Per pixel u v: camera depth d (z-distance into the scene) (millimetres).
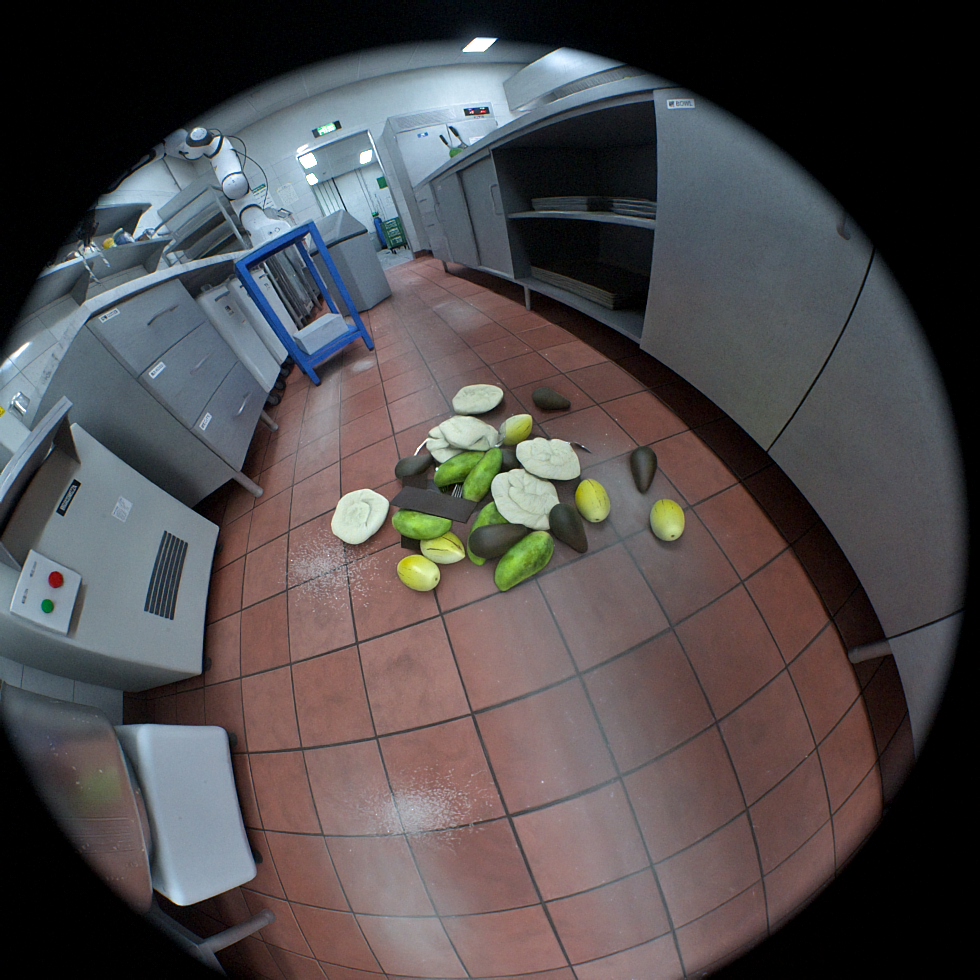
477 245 1186
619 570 518
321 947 202
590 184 649
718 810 258
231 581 754
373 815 388
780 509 467
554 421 741
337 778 434
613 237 819
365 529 652
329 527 746
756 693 335
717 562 468
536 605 527
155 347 429
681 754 334
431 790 401
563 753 392
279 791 429
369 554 671
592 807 333
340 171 3623
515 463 632
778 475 504
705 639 412
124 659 354
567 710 426
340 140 1288
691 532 511
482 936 225
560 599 521
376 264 1641
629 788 333
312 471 891
